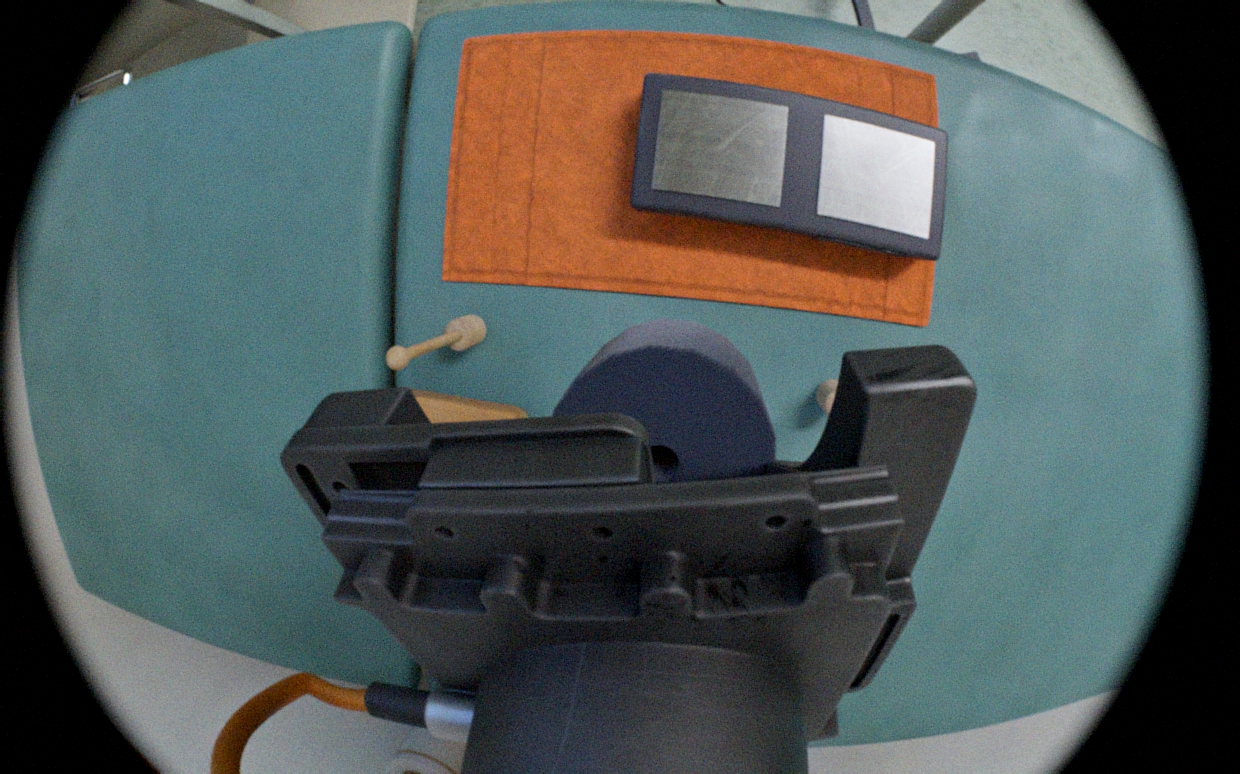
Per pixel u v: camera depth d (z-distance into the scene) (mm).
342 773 370
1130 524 307
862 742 395
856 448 75
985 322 307
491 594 62
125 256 337
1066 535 323
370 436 76
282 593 420
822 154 274
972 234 297
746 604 62
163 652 433
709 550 62
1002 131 276
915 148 262
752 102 274
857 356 75
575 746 55
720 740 56
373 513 72
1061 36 674
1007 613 345
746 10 294
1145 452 293
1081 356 295
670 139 286
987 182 287
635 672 63
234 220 345
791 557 62
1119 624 326
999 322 305
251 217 347
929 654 364
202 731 348
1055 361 301
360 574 66
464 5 886
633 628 64
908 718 381
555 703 61
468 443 74
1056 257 286
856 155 270
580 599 67
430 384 378
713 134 281
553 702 62
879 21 773
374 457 75
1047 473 318
